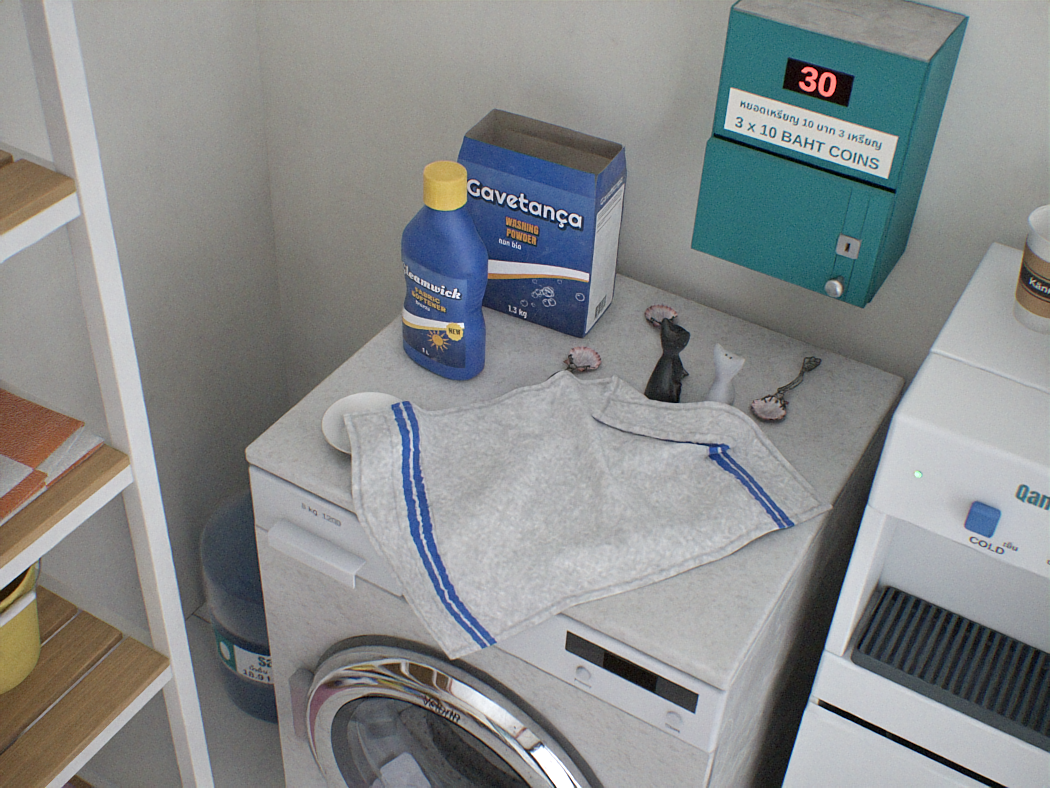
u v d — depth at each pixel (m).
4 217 1.139
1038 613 1.460
